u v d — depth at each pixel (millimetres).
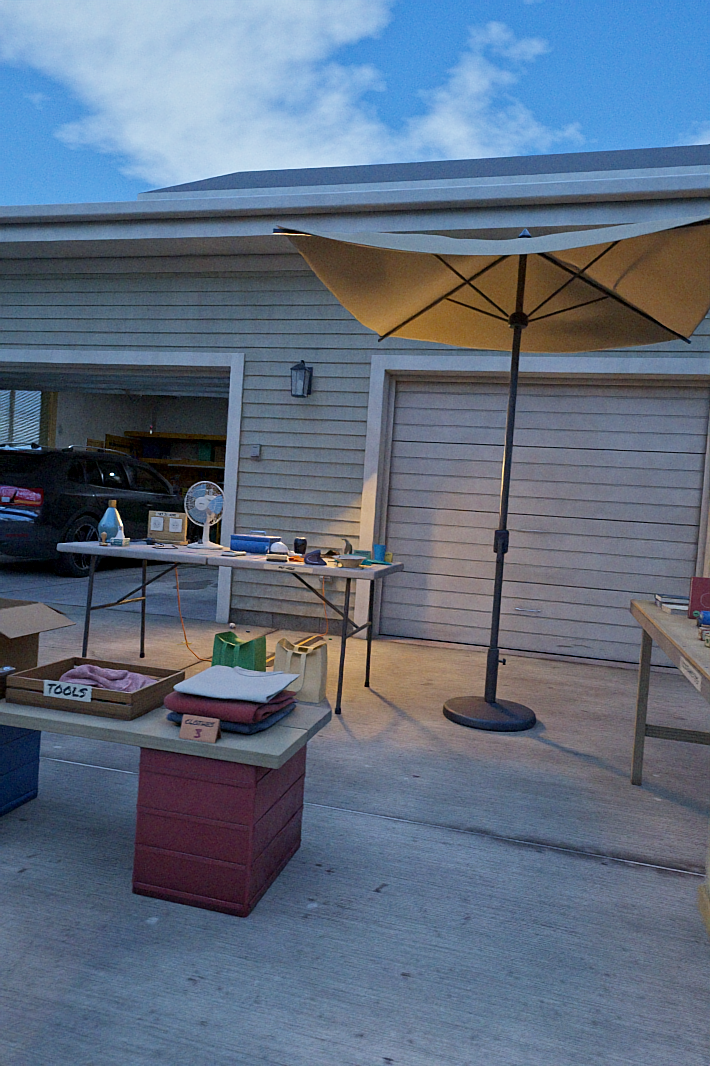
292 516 5929
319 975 1642
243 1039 1437
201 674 2124
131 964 1639
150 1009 1503
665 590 5441
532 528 5675
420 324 4631
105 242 5923
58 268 6422
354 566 3731
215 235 5554
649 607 2800
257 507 6012
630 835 2485
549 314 3809
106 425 13444
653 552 5456
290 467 5934
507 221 5005
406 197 5062
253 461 6018
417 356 5614
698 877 2225
